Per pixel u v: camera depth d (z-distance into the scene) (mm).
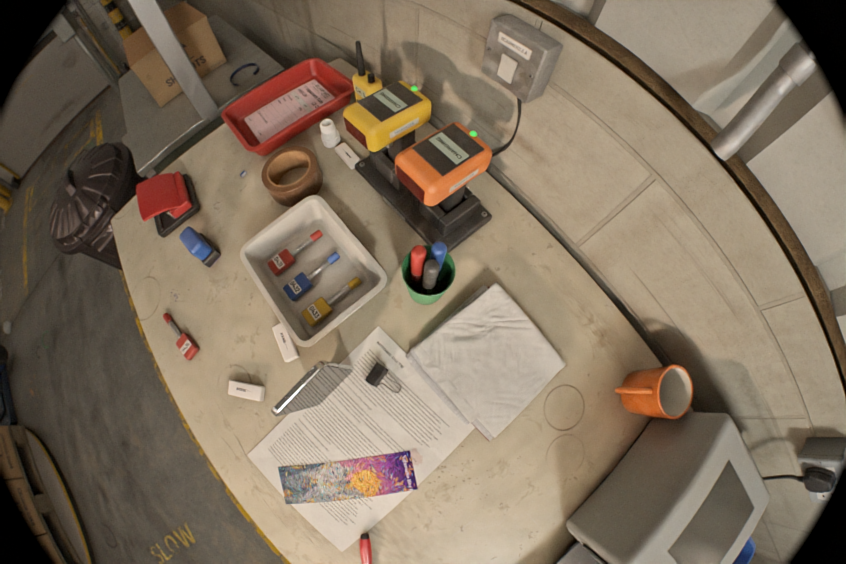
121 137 1701
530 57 291
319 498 388
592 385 450
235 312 463
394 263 496
